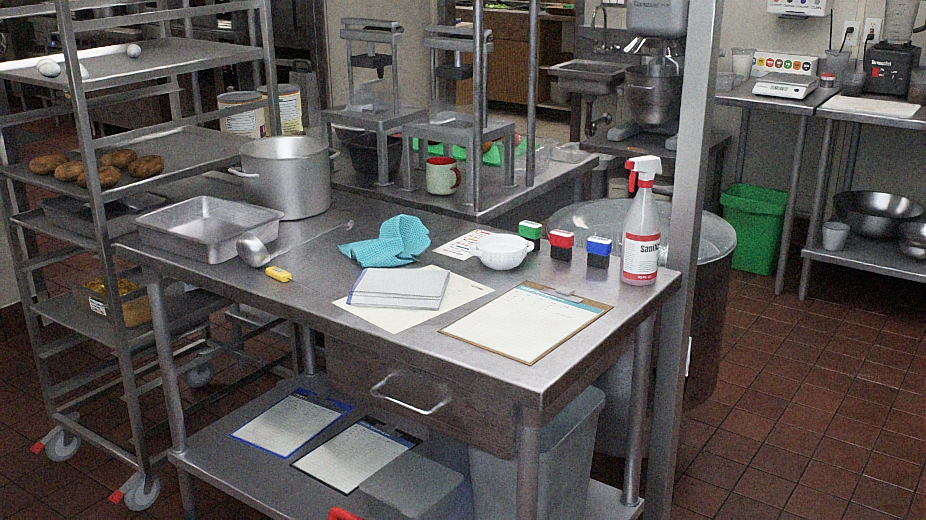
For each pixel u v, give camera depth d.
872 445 2.880
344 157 2.919
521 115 7.381
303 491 2.283
